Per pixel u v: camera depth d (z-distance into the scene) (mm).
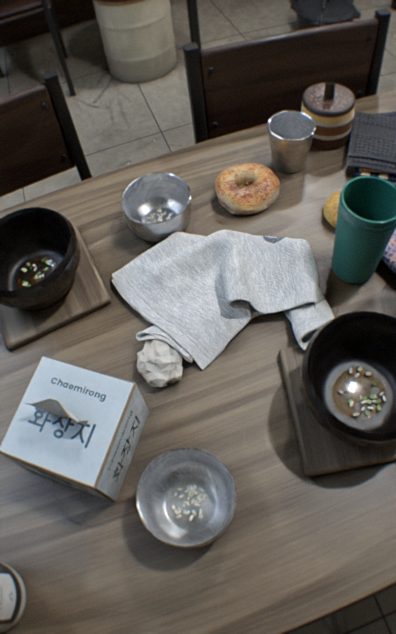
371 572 456
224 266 618
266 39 738
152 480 507
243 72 778
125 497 522
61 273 584
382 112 811
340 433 459
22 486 537
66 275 595
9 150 794
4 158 803
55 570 486
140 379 594
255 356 595
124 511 514
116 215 737
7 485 539
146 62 2040
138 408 525
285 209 712
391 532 474
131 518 510
